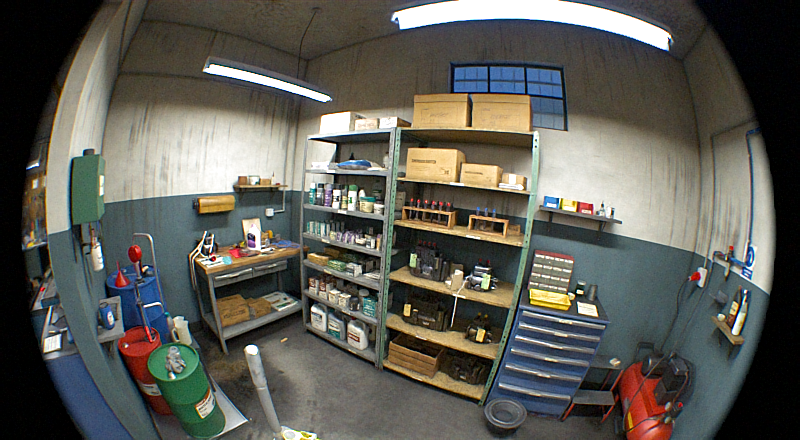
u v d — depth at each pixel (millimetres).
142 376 802
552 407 1362
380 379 1972
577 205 1506
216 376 1540
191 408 861
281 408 1444
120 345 780
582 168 1524
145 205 1453
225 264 1840
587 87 1370
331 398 1667
